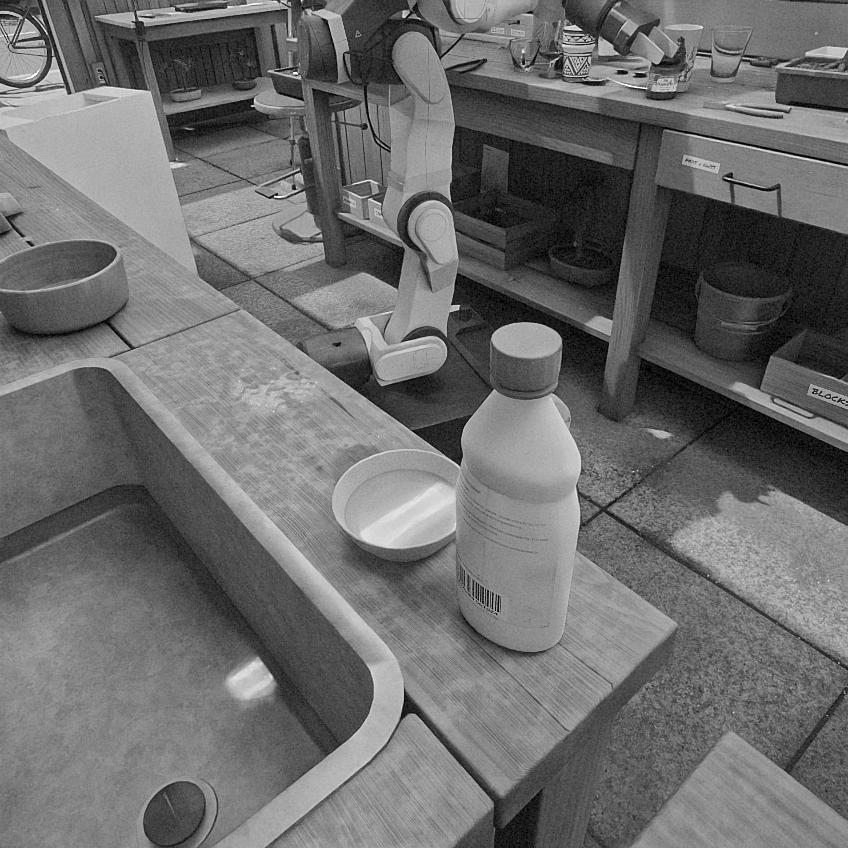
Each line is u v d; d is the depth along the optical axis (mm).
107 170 1898
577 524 347
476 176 2666
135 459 725
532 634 388
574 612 425
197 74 4676
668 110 1424
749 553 1557
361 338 1710
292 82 2844
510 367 297
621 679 389
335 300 2643
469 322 2031
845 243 1870
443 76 1385
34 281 790
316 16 1300
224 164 4139
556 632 393
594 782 501
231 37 4669
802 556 1542
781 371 1577
